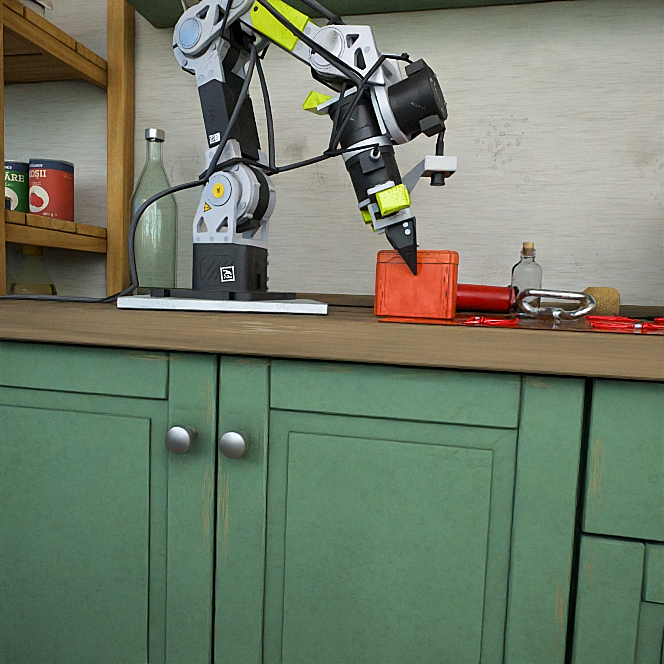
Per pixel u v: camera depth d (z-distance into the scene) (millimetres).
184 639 602
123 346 565
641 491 494
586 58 894
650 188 888
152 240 1077
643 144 885
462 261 957
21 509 637
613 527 501
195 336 545
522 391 511
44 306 593
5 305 592
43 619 642
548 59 905
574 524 510
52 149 1108
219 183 659
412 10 940
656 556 495
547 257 928
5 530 644
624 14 878
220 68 665
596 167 902
